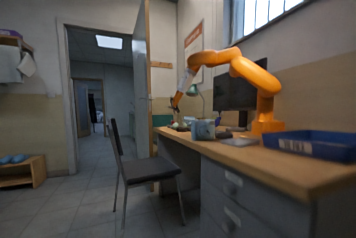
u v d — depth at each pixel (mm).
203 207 683
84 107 5814
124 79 5724
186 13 2151
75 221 1216
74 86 5158
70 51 4297
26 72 1584
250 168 401
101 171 2263
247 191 440
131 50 4272
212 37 1615
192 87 1391
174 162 1592
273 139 550
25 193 1658
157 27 2374
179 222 1191
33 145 1969
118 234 1080
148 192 1647
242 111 1177
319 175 325
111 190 1699
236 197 483
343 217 340
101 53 4467
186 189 1678
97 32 2142
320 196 297
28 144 1949
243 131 1017
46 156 2031
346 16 684
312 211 295
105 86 5392
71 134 2098
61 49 1963
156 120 2437
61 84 2010
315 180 302
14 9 1777
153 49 2387
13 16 1780
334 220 327
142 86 1734
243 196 455
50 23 1906
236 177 475
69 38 3559
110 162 2675
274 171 350
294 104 901
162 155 1536
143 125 1804
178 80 2547
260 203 400
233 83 1127
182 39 2319
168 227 1140
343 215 339
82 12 2012
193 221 1200
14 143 1899
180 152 1605
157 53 2415
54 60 1958
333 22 725
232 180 493
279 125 764
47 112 1986
